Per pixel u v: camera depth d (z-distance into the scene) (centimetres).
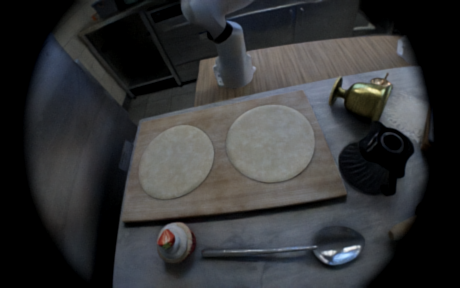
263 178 34.2
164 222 35.7
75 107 34.9
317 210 31.1
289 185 32.9
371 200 29.7
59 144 30.0
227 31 57.6
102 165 39.9
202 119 46.1
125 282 30.4
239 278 28.0
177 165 39.7
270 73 77.9
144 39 215.2
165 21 142.6
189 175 37.8
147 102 201.4
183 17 141.8
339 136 37.7
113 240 37.7
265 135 39.2
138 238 34.8
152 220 34.9
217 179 36.5
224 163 38.0
